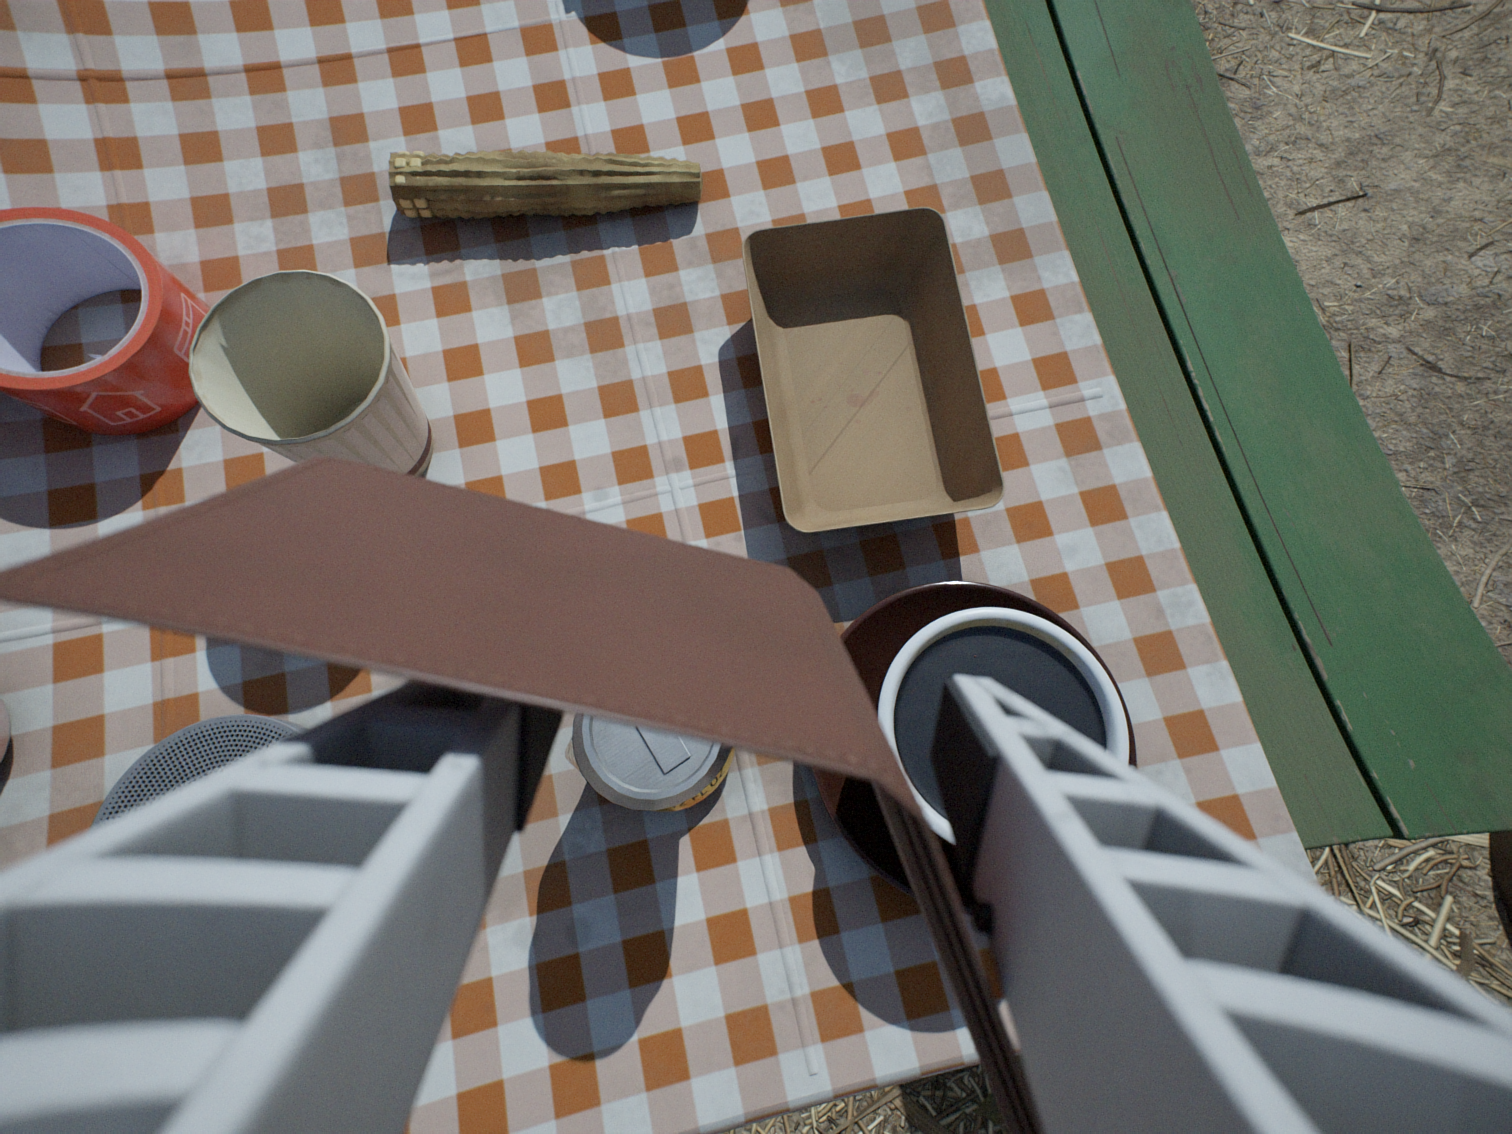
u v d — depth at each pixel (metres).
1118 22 0.947
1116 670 0.455
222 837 0.067
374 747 0.079
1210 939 0.069
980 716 0.094
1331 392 0.836
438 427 0.492
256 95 0.548
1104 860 0.069
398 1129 0.064
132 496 0.481
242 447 0.489
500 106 0.548
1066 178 0.900
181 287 0.479
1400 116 1.443
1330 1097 0.057
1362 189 1.414
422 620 0.079
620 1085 0.406
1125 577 0.468
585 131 0.543
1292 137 1.441
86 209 0.526
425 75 0.554
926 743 0.379
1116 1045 0.060
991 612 0.388
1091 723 0.382
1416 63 1.465
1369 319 1.357
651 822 0.435
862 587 0.467
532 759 0.090
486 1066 0.408
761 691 0.084
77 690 0.454
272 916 0.055
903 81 0.553
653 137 0.543
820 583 0.467
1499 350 1.340
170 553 0.080
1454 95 1.448
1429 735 0.755
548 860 0.430
